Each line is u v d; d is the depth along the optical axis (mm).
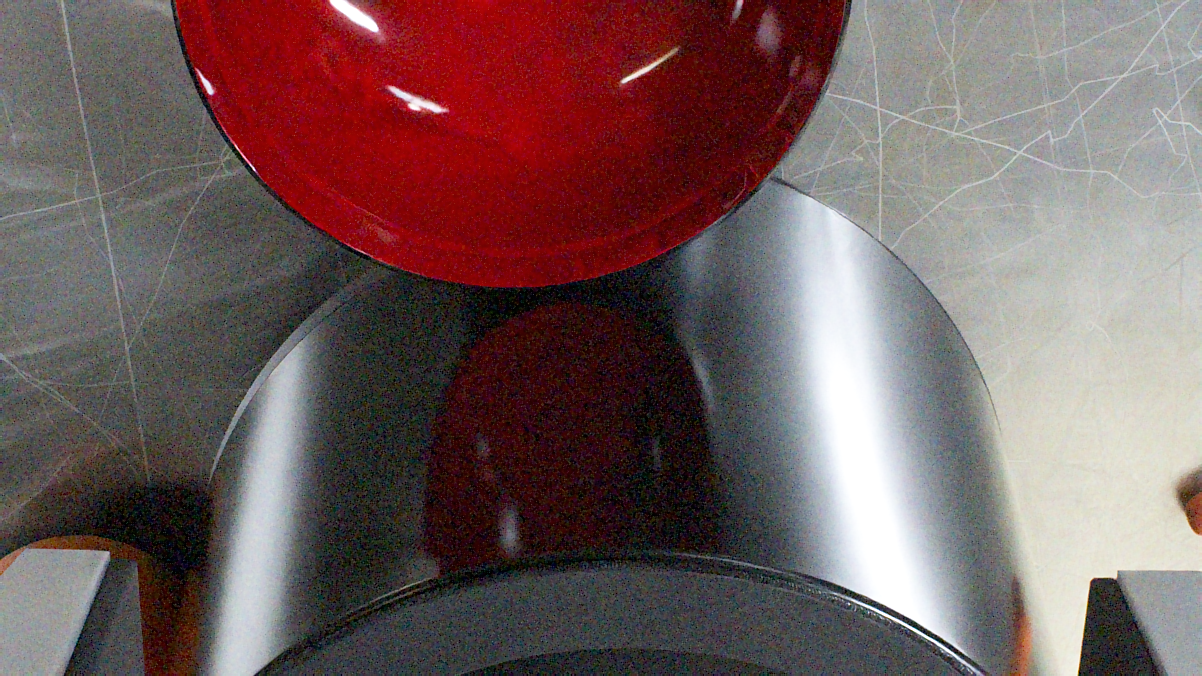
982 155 461
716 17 419
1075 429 484
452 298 403
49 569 155
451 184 420
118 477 487
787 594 312
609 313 385
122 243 467
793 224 441
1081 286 471
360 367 396
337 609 320
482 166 424
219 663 338
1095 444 485
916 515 352
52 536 493
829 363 387
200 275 470
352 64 422
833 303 414
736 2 416
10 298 472
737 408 357
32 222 465
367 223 400
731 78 415
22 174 461
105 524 492
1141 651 149
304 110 411
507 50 428
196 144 459
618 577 311
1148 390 480
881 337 413
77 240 467
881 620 314
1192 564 496
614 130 425
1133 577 158
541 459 339
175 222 466
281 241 467
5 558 471
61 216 465
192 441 484
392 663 316
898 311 435
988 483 400
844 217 463
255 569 355
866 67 454
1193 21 450
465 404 362
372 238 396
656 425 348
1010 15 450
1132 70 454
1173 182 463
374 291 425
